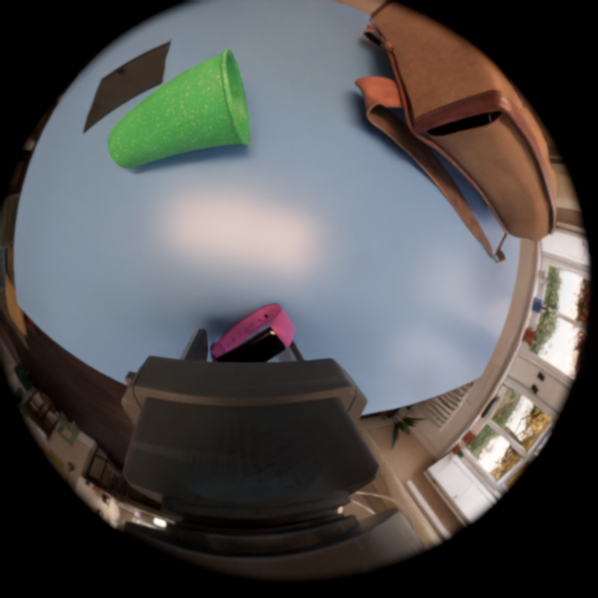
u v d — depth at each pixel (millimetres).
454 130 110
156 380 58
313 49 104
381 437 1152
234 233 149
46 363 632
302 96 126
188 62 84
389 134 132
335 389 70
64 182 83
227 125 81
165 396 53
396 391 238
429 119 78
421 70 55
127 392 51
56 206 86
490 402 591
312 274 169
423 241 186
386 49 67
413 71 64
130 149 76
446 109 59
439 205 181
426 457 828
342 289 177
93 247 119
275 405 63
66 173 80
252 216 148
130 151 78
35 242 78
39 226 77
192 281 150
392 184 164
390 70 122
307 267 166
